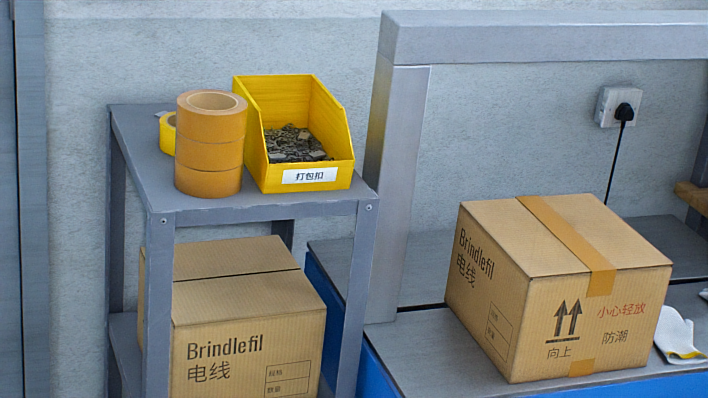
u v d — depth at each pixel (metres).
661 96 2.566
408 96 1.859
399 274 2.019
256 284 2.047
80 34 2.044
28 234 2.173
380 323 2.056
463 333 2.055
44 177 2.132
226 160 1.770
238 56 2.169
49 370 2.326
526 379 1.929
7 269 2.204
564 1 2.364
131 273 2.303
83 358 2.355
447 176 2.463
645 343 1.989
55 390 2.367
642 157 2.628
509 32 1.870
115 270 2.261
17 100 2.047
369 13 2.222
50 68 2.053
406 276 2.223
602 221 2.046
